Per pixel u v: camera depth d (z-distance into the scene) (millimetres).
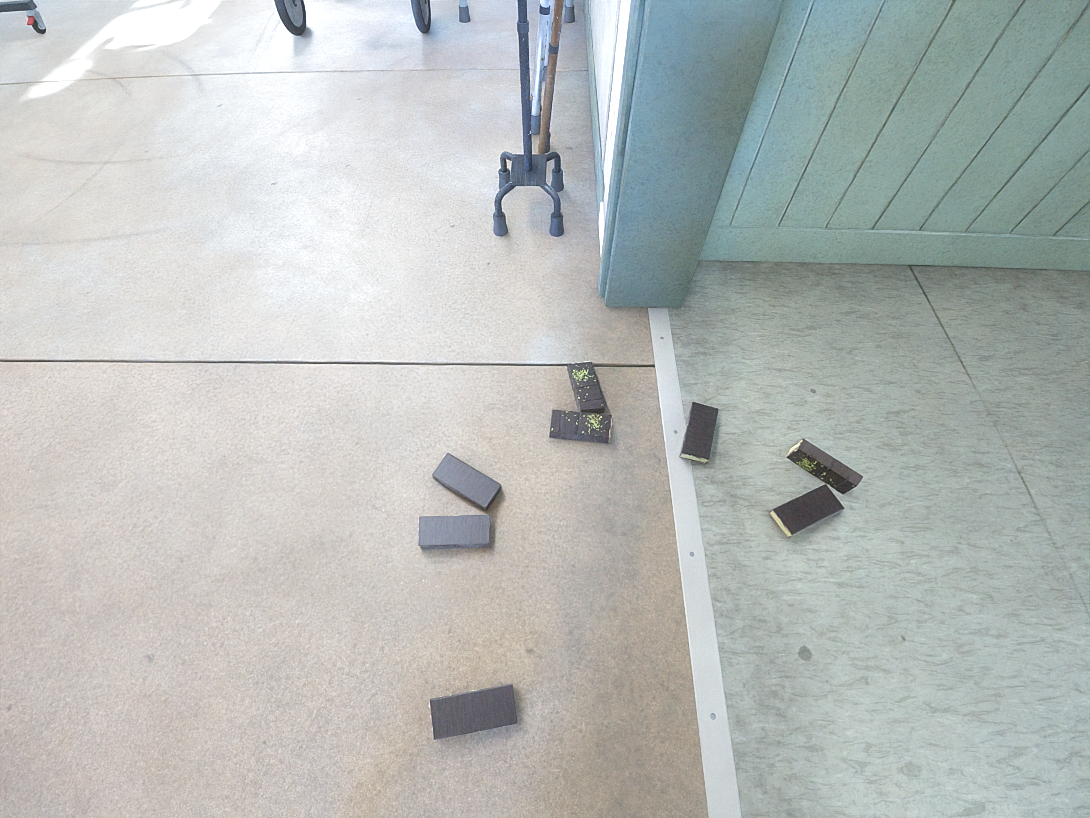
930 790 557
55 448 803
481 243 1071
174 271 1031
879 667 629
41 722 592
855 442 807
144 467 785
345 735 591
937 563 700
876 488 763
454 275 1018
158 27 1739
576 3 1804
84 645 642
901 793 556
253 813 549
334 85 1466
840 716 600
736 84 605
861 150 819
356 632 654
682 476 774
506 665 634
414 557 708
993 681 617
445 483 744
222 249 1067
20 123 1385
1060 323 950
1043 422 827
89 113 1405
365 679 624
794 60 703
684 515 740
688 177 720
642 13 561
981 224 940
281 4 1530
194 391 864
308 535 725
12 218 1140
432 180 1197
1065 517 735
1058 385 869
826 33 671
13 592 677
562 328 940
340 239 1081
